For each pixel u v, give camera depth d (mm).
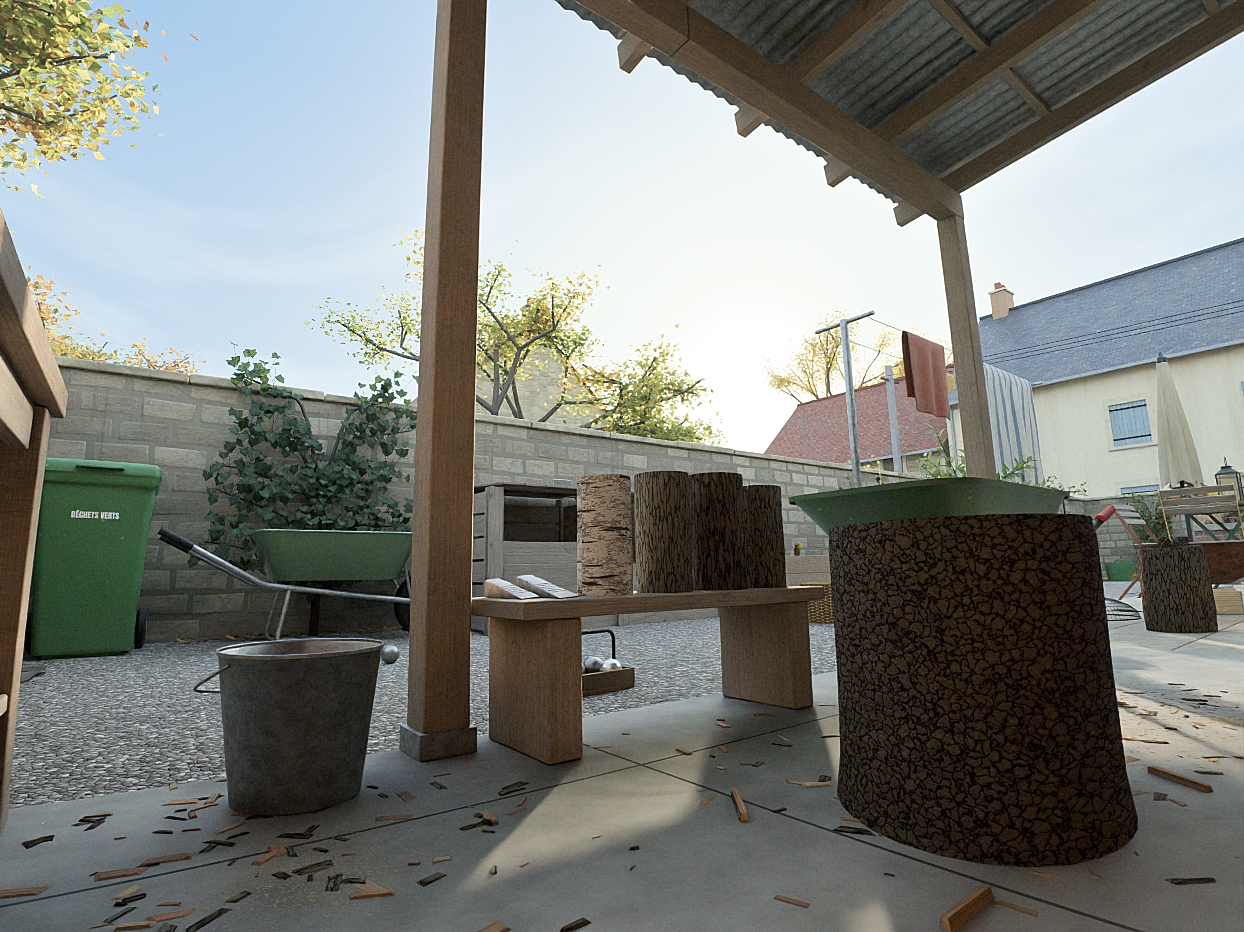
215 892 709
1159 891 660
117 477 2872
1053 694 781
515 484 3864
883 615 884
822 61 2377
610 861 792
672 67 2534
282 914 664
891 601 874
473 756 1263
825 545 7007
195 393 3667
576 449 5221
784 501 6698
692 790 1047
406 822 924
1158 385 6410
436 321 1396
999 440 4548
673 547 1533
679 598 1428
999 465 4497
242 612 3649
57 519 2741
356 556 3285
